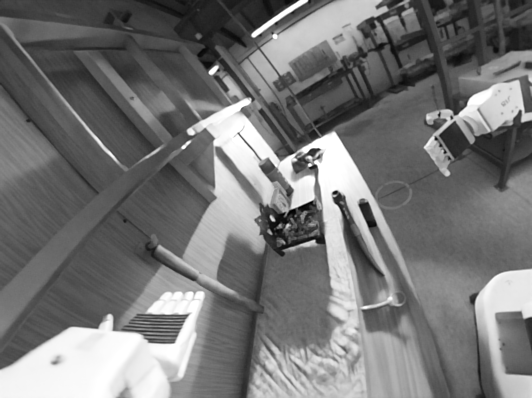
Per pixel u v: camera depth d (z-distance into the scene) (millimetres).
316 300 379
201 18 1114
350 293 343
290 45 2892
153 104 444
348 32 2587
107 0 327
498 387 176
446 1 1694
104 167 202
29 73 100
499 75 495
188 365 238
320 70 3168
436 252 864
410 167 1476
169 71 564
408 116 2051
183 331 143
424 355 173
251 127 1068
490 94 196
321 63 3017
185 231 399
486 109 208
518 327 271
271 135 4210
